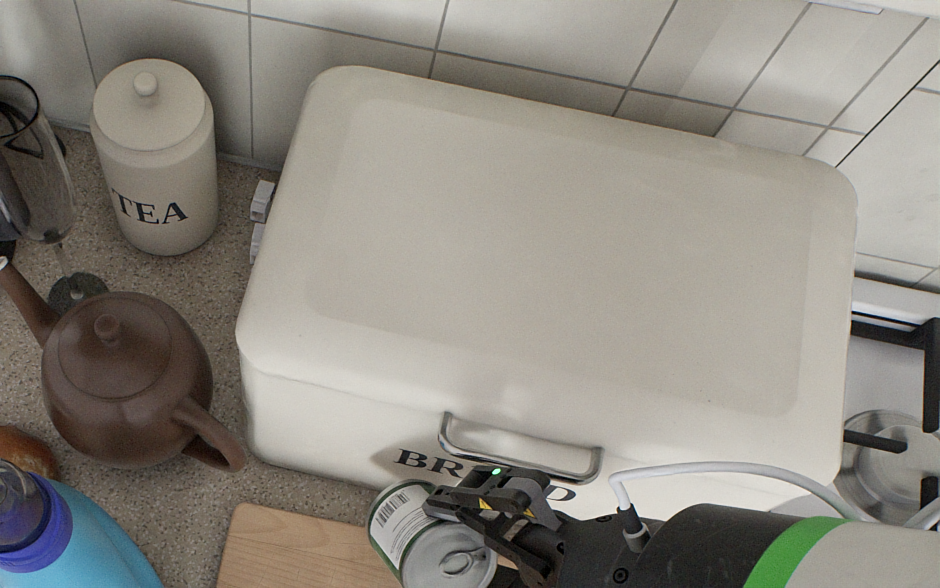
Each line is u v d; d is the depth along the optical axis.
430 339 0.480
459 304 0.487
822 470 0.465
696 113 0.577
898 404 0.683
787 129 0.572
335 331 0.483
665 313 0.485
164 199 0.633
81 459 0.657
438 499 0.480
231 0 0.581
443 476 0.583
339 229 0.501
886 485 0.644
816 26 0.499
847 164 0.587
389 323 0.483
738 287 0.490
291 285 0.491
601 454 0.473
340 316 0.484
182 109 0.593
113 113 0.592
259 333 0.485
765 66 0.531
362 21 0.572
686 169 0.514
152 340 0.546
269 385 0.513
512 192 0.509
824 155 0.584
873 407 0.682
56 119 0.744
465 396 0.475
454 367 0.477
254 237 0.693
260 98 0.662
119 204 0.658
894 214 0.619
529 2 0.529
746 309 0.486
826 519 0.311
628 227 0.502
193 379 0.567
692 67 0.544
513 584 0.505
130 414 0.550
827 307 0.489
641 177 0.512
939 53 0.496
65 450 0.659
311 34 0.592
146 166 0.597
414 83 0.536
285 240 0.502
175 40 0.627
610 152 0.517
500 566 0.523
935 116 0.536
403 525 0.508
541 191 0.509
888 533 0.286
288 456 0.624
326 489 0.650
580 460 0.502
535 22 0.541
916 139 0.555
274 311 0.488
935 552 0.267
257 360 0.489
